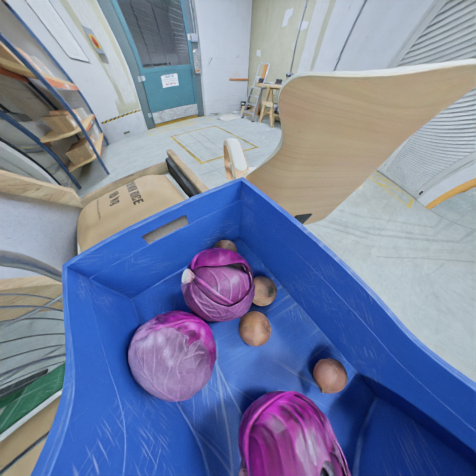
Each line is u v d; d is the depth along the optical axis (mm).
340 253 1130
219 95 3030
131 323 310
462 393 130
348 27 1407
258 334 279
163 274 394
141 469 129
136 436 137
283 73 2292
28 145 1219
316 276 268
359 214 1396
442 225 1383
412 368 156
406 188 1732
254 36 2201
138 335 219
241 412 244
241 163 598
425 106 222
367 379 251
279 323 352
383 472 187
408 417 201
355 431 217
